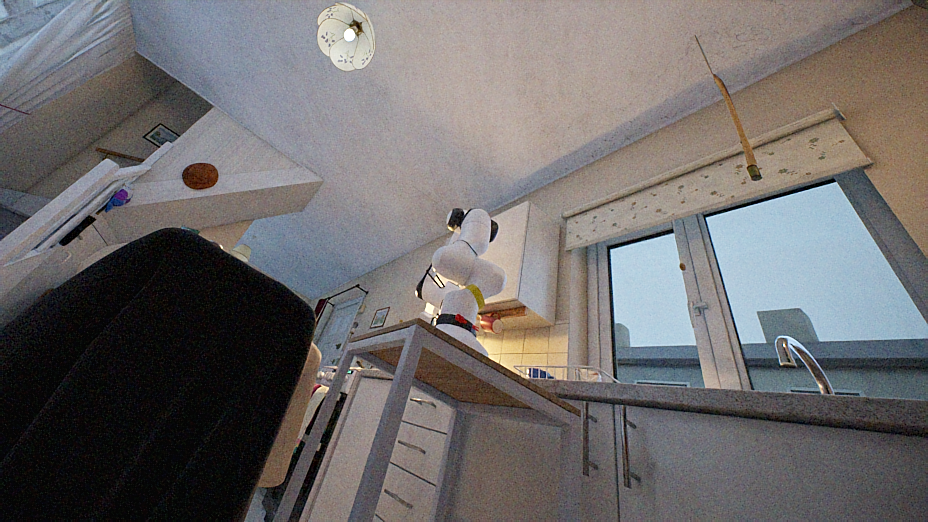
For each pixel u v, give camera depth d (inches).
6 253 70.29
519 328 72.38
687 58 61.71
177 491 18.49
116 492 18.33
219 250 25.04
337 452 64.53
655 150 69.96
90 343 19.30
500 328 65.89
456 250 42.59
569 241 74.50
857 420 18.72
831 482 18.73
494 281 40.62
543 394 28.77
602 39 64.45
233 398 22.30
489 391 34.14
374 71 89.16
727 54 59.13
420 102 91.12
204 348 21.67
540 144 86.98
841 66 49.99
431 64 81.56
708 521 21.60
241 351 23.86
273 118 119.91
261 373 22.95
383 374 65.20
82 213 89.21
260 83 108.88
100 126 129.47
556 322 65.71
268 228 199.60
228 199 120.57
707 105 65.58
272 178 126.02
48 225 76.78
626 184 71.22
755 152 52.48
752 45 57.00
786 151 48.97
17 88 82.41
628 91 69.64
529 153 90.35
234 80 112.48
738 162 53.77
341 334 168.61
